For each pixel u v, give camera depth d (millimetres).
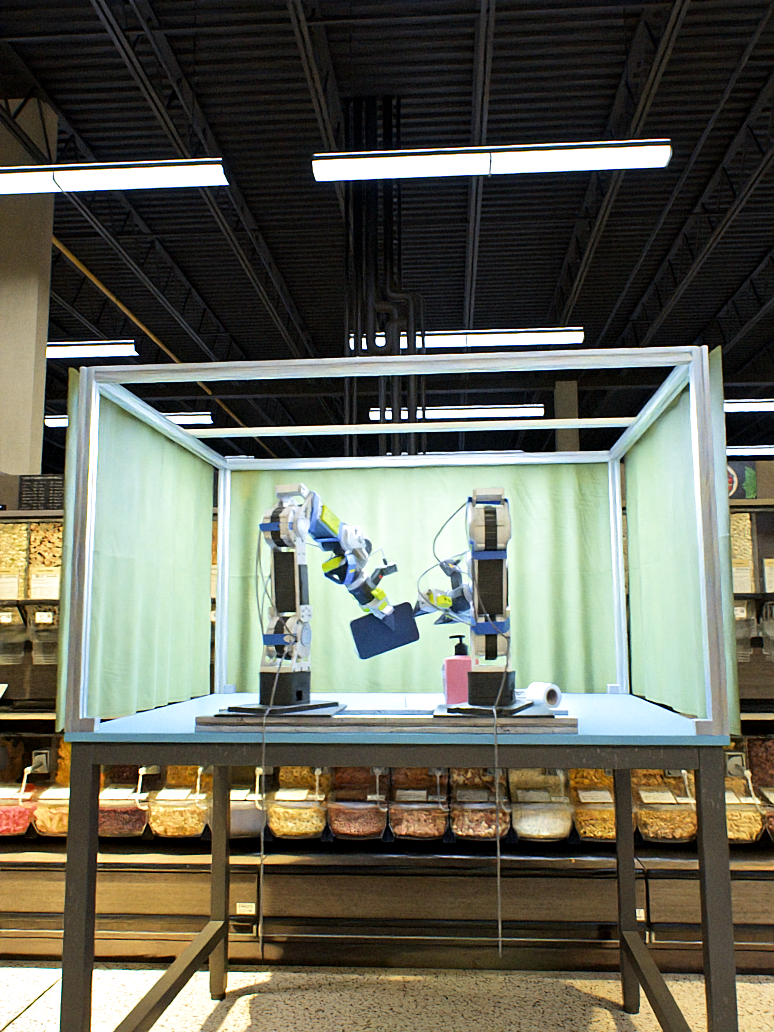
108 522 1983
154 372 1770
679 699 2009
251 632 2718
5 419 7463
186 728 1736
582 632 2637
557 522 2691
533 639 2664
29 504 6732
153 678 2175
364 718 1644
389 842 3039
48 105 7859
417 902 2710
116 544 2014
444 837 2838
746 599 2909
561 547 2684
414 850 2927
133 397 1985
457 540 2706
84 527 1732
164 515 2318
